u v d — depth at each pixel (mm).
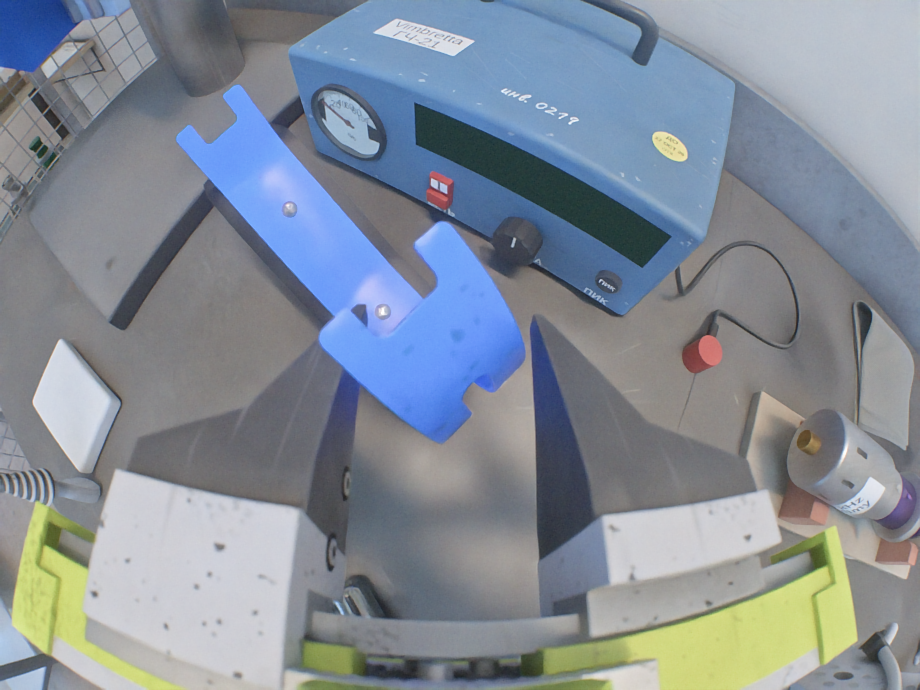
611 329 262
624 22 228
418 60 188
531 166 189
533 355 105
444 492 224
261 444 61
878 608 184
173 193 252
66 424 195
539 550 84
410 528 216
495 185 218
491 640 54
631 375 253
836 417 170
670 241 176
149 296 250
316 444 63
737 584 54
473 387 245
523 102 179
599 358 255
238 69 295
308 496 56
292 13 385
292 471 58
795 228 316
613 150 173
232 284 256
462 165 217
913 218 206
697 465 64
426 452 231
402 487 223
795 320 279
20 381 214
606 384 83
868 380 259
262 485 56
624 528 53
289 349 245
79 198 250
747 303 279
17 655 411
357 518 215
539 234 226
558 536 72
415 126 207
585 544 59
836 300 292
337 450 76
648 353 259
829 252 309
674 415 246
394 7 211
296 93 290
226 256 263
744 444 236
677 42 245
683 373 256
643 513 55
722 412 248
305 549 53
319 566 60
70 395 202
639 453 66
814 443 174
